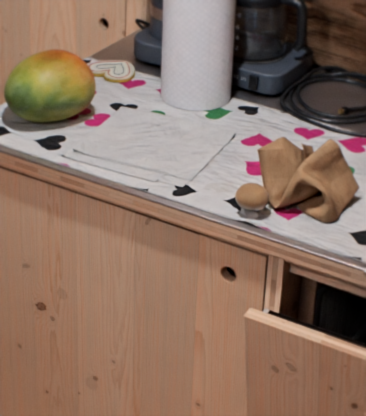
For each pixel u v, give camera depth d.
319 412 1.748
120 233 1.944
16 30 2.655
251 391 1.803
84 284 2.037
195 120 2.103
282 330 1.687
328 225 1.812
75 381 2.156
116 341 2.056
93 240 1.982
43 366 2.184
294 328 1.686
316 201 1.837
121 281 1.988
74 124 2.076
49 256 2.052
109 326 2.049
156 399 2.066
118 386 2.102
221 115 2.123
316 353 1.677
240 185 1.909
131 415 2.117
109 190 1.903
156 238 1.908
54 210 1.999
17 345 2.197
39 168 1.962
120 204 1.917
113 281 1.998
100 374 2.113
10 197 2.041
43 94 2.003
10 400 2.278
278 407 1.791
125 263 1.966
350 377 1.669
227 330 1.913
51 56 2.033
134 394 2.089
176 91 2.127
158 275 1.940
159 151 1.990
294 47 2.203
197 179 1.921
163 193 1.879
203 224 1.833
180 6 2.045
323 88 2.240
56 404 2.211
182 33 2.067
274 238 1.778
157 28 2.288
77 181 1.931
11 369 2.236
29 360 2.198
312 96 2.207
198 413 2.027
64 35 2.590
